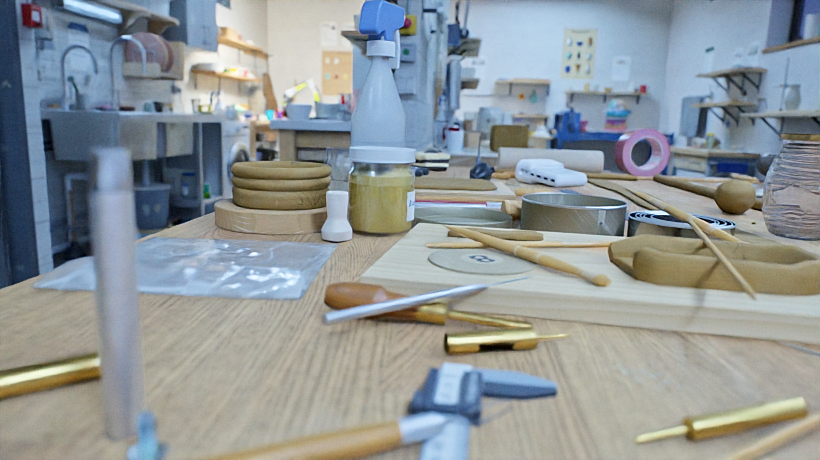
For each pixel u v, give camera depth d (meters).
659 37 7.022
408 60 2.391
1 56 2.445
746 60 5.039
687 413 0.251
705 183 1.333
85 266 0.412
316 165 0.678
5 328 0.319
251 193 0.606
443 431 0.223
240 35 6.181
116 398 0.212
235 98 6.492
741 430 0.229
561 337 0.321
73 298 0.373
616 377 0.285
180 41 4.723
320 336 0.324
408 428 0.209
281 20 7.380
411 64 2.443
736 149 4.782
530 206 0.637
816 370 0.302
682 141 6.420
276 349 0.304
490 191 0.927
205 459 0.183
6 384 0.238
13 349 0.292
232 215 0.599
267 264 0.471
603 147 7.317
